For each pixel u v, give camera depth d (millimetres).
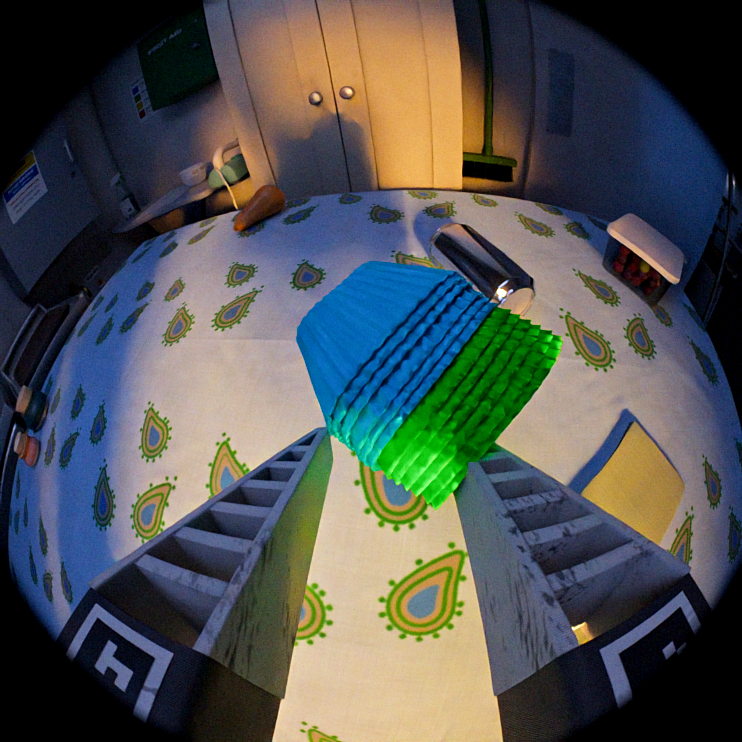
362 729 86
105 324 405
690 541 108
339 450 223
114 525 190
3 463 222
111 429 260
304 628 146
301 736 78
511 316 81
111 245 992
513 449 205
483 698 94
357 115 452
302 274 360
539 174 707
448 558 168
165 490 213
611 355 238
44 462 238
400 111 437
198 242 503
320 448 83
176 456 233
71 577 138
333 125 479
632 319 261
